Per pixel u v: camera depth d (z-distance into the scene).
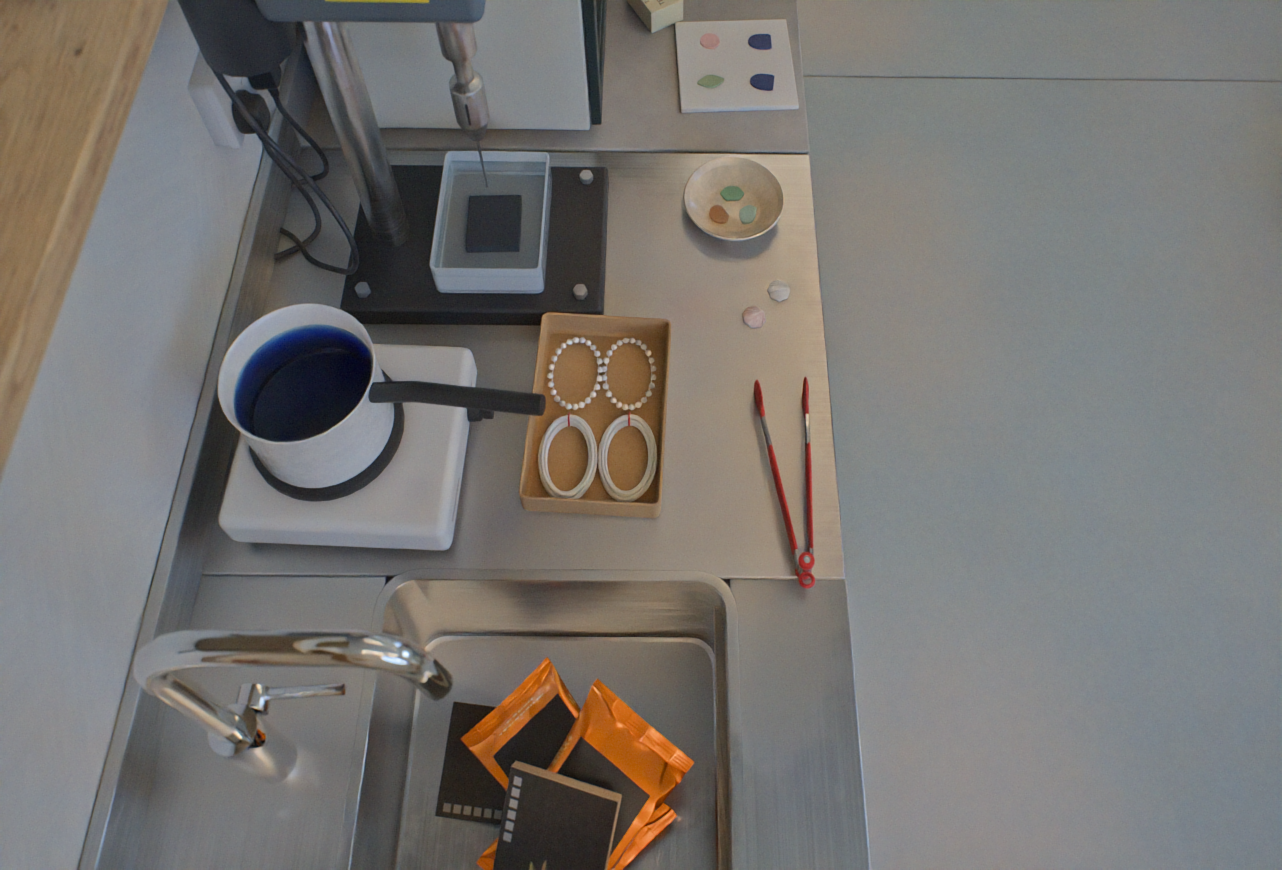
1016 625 1.877
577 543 0.964
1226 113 2.507
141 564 0.863
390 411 0.933
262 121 0.995
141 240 0.859
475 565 0.952
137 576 0.856
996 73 2.565
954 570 1.927
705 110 1.230
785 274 1.118
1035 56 2.596
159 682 0.645
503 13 1.059
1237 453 2.054
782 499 0.962
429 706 1.038
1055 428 2.077
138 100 0.853
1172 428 2.080
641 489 0.977
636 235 1.142
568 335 1.073
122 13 0.538
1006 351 2.165
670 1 1.283
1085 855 1.689
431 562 0.953
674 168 1.190
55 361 0.738
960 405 2.100
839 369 2.139
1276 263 2.286
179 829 0.839
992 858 1.685
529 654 1.065
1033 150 2.441
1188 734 1.786
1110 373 2.142
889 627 1.872
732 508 0.983
